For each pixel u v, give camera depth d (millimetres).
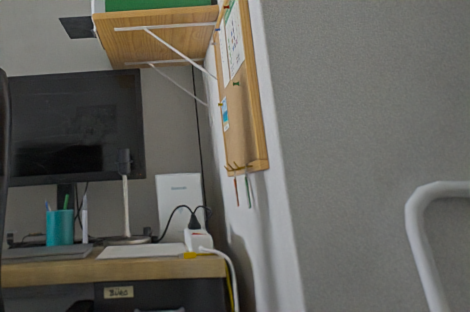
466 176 829
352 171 839
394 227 815
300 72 885
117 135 1872
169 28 1570
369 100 867
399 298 790
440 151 840
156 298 1218
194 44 1757
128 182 1995
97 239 1778
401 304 788
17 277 1224
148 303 1217
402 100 864
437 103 860
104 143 1867
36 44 2168
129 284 1229
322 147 851
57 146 1875
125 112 1893
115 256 1304
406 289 793
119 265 1217
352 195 829
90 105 1908
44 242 1743
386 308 787
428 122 853
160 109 2063
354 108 864
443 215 816
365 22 902
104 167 1845
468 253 801
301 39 901
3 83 1035
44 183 1841
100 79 1932
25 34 2183
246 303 1368
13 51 2166
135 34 1613
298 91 877
